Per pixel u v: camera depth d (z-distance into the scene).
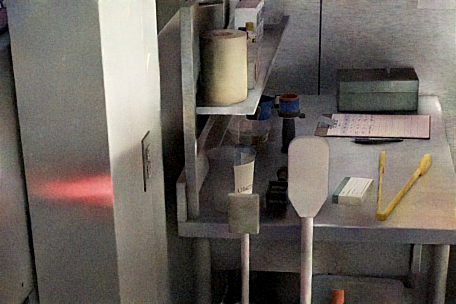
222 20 3.423
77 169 1.828
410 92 3.076
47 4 1.700
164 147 2.515
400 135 2.874
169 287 2.671
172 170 2.637
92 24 1.701
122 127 1.886
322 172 2.171
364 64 3.422
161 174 2.279
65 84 1.759
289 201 2.431
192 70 2.220
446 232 2.265
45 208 1.877
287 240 2.466
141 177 2.070
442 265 2.325
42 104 1.783
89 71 1.740
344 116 3.070
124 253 1.949
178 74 2.660
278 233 2.341
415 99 3.084
